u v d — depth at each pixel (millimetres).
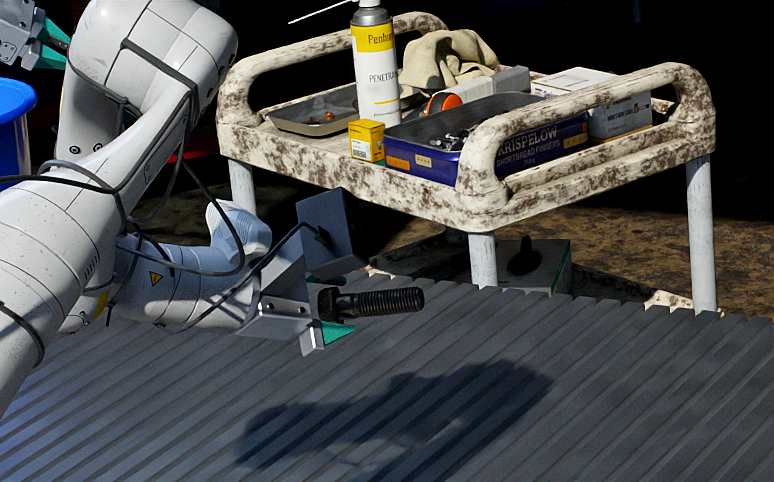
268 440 2275
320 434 2269
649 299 3641
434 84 3654
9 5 2254
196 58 1578
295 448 2242
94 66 1590
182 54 1577
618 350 2405
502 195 3167
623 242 5408
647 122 3389
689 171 3435
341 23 7861
